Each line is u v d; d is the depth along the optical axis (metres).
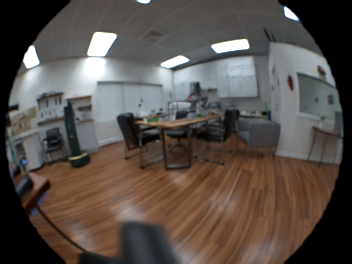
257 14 0.723
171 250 0.091
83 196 0.974
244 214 0.736
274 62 1.381
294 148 1.365
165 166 1.701
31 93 0.908
